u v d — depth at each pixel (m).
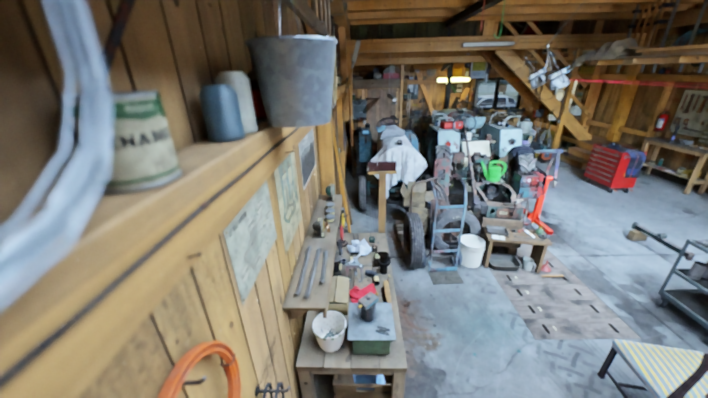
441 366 2.391
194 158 0.537
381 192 2.670
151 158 0.384
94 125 0.195
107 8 0.442
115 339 0.301
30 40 0.334
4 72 0.309
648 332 2.608
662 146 5.827
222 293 0.803
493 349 2.520
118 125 0.349
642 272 3.383
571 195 5.527
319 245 1.887
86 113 0.196
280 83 0.729
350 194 5.915
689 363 1.882
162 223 0.378
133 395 0.481
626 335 2.592
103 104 0.203
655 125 6.339
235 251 0.885
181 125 0.629
